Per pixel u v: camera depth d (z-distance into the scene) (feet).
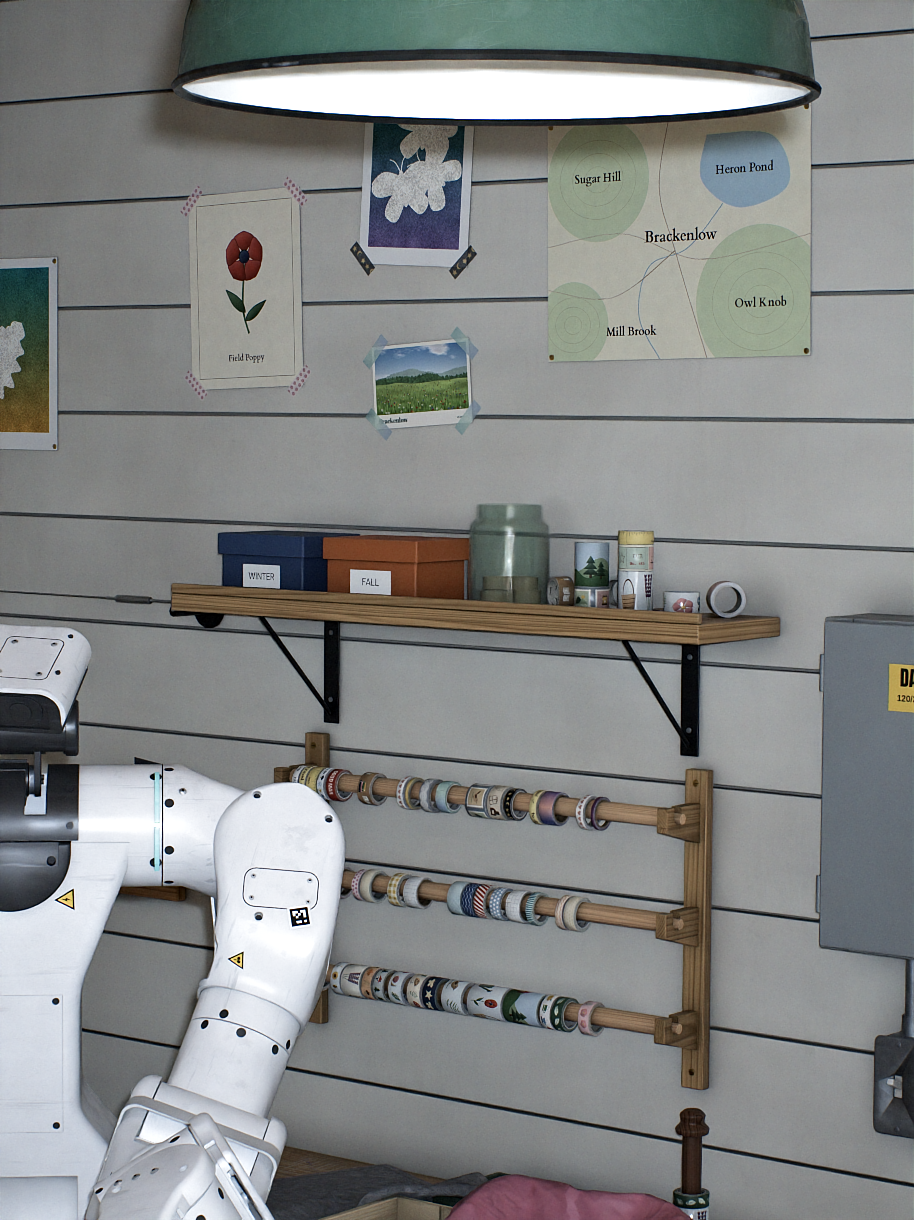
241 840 8.027
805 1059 11.124
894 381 10.757
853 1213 11.029
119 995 13.303
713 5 4.267
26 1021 8.156
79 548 13.323
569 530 11.670
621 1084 11.644
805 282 10.957
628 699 11.538
